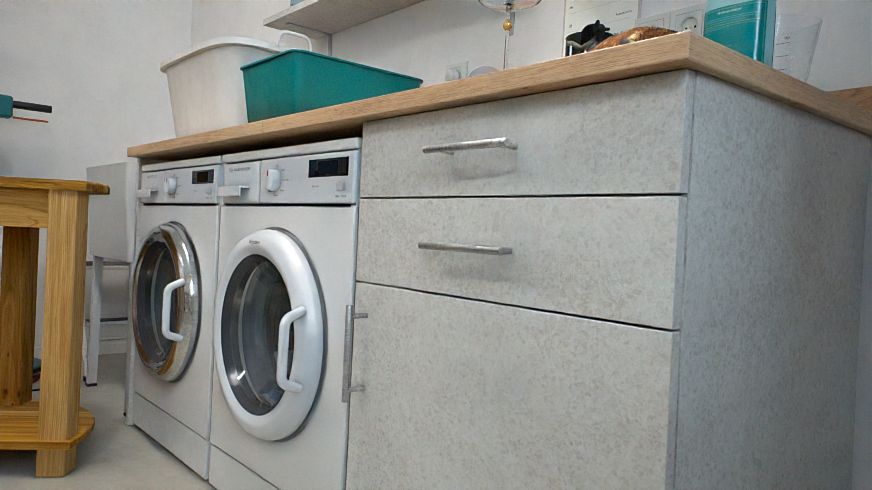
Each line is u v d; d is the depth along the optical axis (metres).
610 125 0.793
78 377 1.763
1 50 2.936
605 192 0.795
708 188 0.761
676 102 0.729
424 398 1.040
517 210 0.901
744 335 0.837
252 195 1.521
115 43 3.229
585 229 0.816
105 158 3.220
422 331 1.047
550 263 0.856
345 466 1.223
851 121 1.002
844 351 1.070
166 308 1.693
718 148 0.772
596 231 0.804
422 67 2.016
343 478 1.221
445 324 1.007
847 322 1.073
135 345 2.137
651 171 0.750
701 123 0.744
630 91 0.773
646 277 0.751
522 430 0.885
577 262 0.824
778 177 0.882
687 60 0.697
